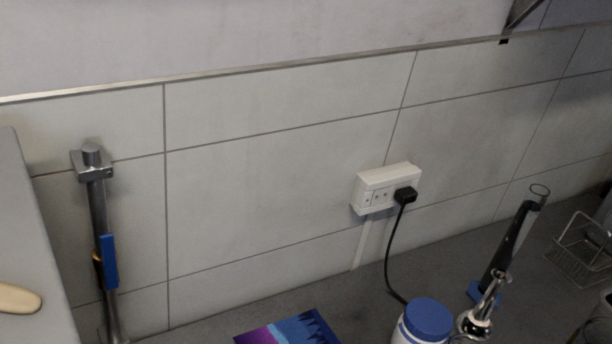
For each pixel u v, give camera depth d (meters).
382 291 1.083
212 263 0.909
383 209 0.982
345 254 1.084
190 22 0.628
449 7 0.805
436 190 1.095
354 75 0.796
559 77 1.051
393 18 0.768
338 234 1.029
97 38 0.590
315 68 0.754
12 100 0.584
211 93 0.699
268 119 0.771
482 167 1.123
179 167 0.749
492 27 0.876
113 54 0.609
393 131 0.917
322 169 0.892
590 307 1.113
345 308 1.039
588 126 1.228
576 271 1.193
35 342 0.354
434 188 1.087
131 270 0.830
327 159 0.883
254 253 0.945
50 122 0.621
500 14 0.866
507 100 1.017
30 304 0.369
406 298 1.076
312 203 0.935
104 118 0.650
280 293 1.062
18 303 0.368
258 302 1.026
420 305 0.935
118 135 0.673
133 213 0.762
